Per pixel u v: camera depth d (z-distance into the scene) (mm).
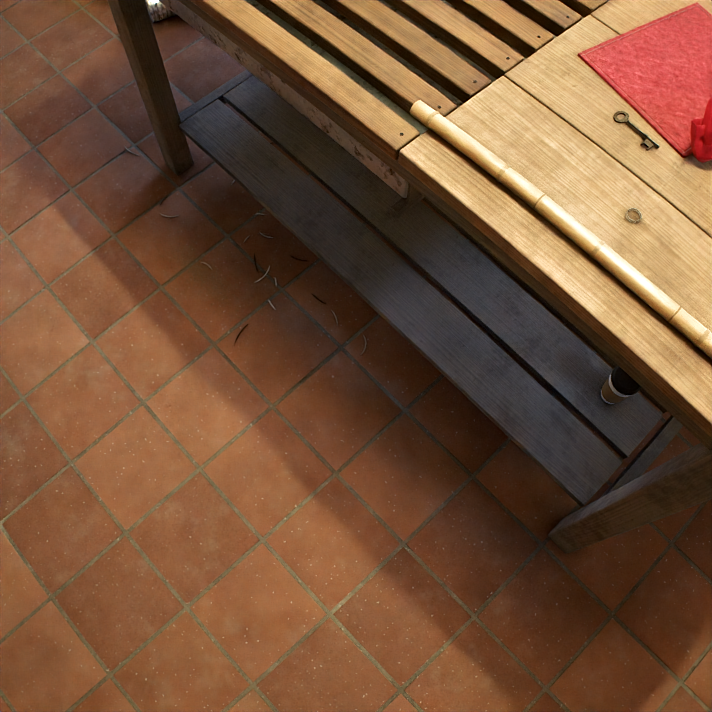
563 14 947
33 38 2045
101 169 1837
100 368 1615
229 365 1619
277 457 1537
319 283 1701
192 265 1721
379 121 863
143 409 1578
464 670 1369
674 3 967
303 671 1368
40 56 2010
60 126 1896
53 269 1716
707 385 730
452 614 1413
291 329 1655
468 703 1344
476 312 1473
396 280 1501
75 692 1343
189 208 1785
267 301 1684
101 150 1860
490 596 1427
